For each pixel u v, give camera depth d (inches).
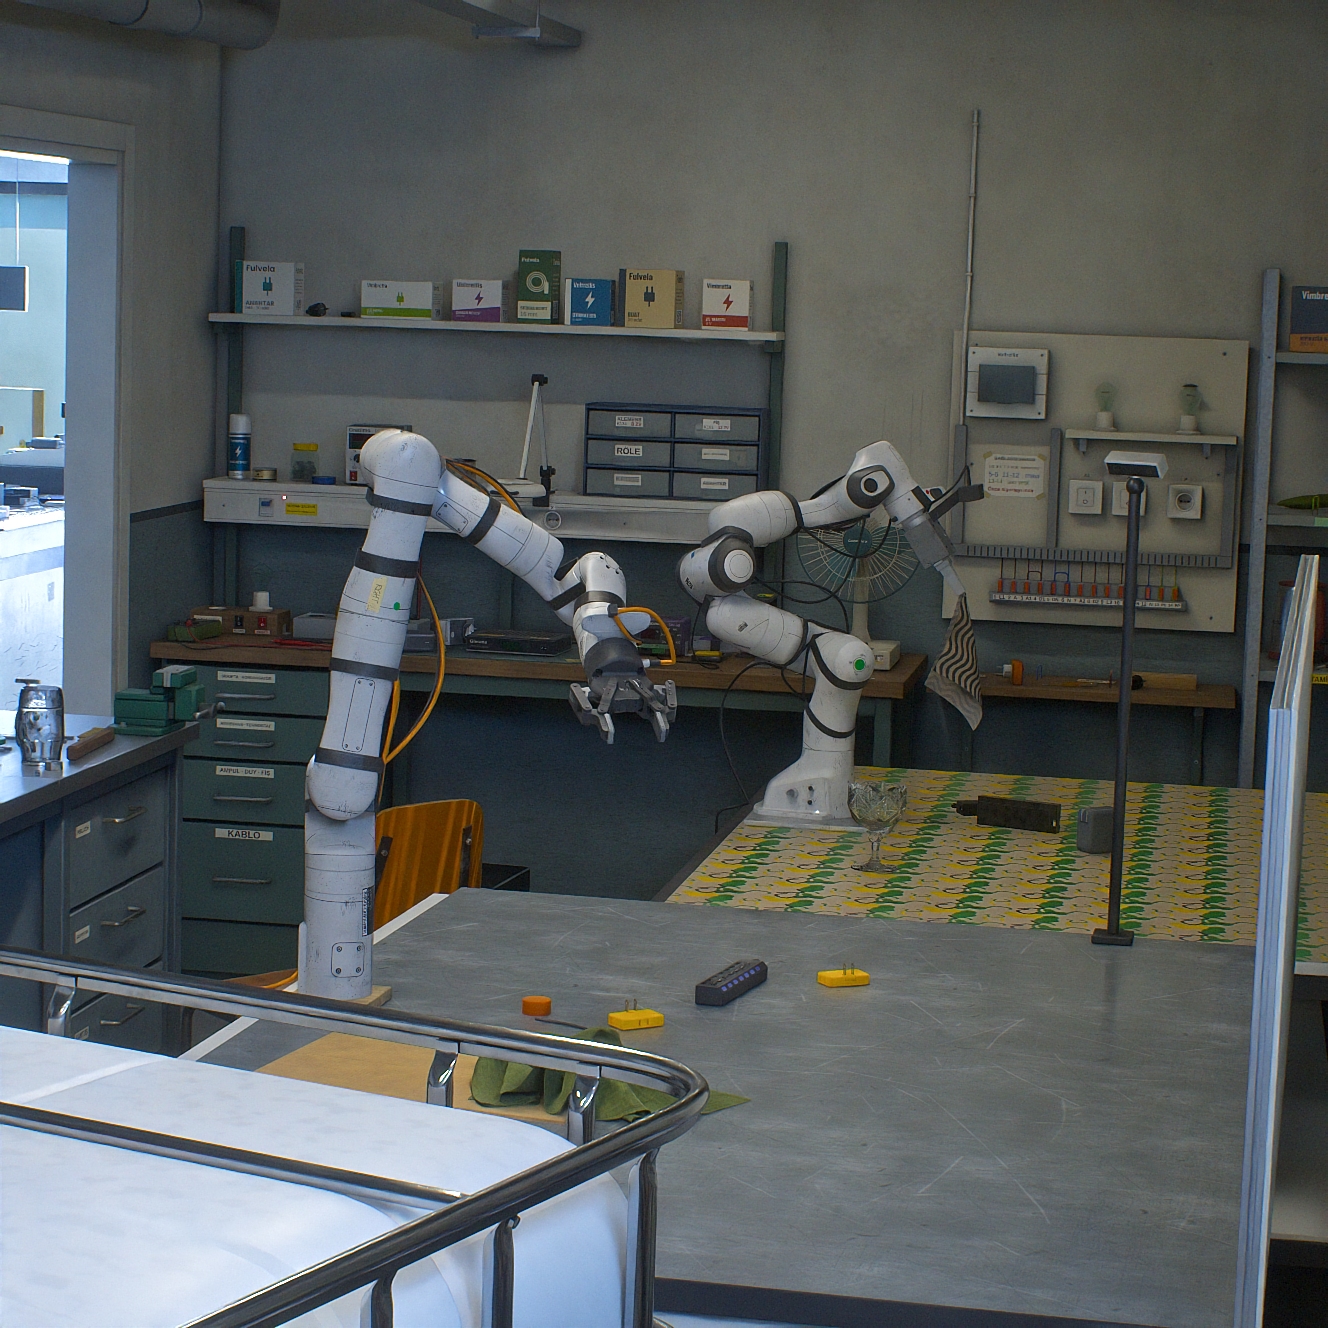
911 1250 124.27
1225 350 309.24
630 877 327.60
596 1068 105.09
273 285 320.47
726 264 318.62
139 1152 95.54
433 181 323.01
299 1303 79.69
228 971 312.00
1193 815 268.08
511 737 328.18
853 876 235.41
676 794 325.73
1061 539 314.18
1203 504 311.30
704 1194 131.07
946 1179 134.40
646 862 327.12
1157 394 310.89
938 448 316.91
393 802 328.38
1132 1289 120.19
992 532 315.32
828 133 315.31
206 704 248.49
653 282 313.25
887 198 315.00
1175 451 311.20
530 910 188.84
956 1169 135.98
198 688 248.34
